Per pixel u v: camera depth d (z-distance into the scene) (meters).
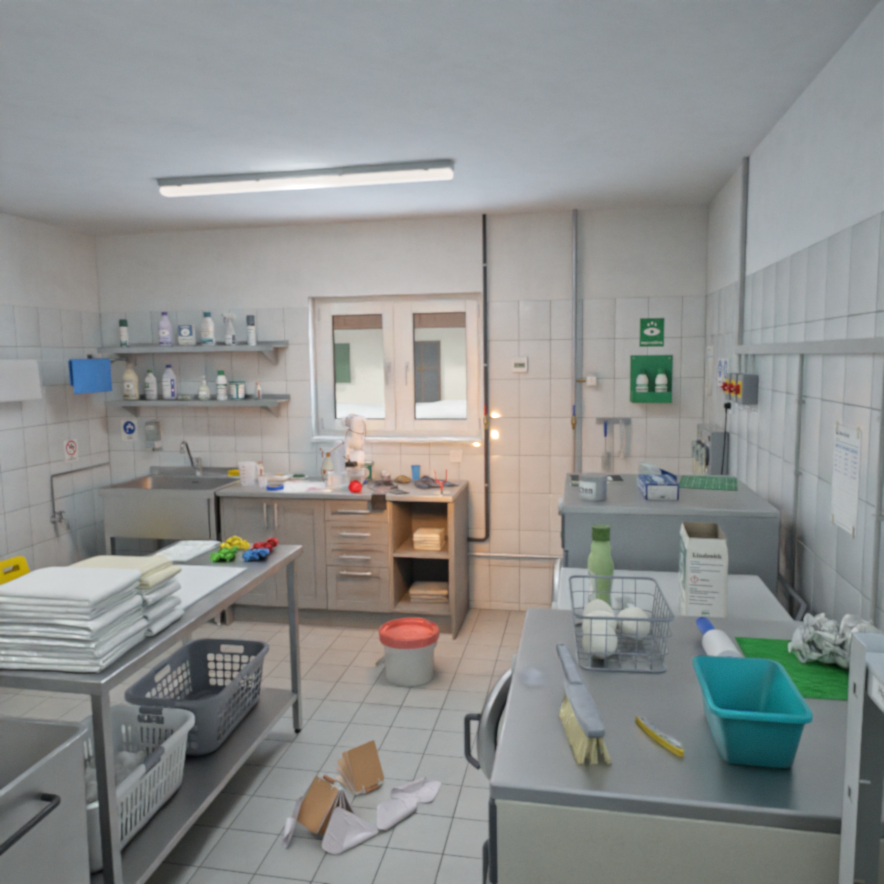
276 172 3.465
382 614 4.521
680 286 4.439
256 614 4.688
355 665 4.040
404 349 4.924
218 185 3.530
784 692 1.111
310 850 2.526
